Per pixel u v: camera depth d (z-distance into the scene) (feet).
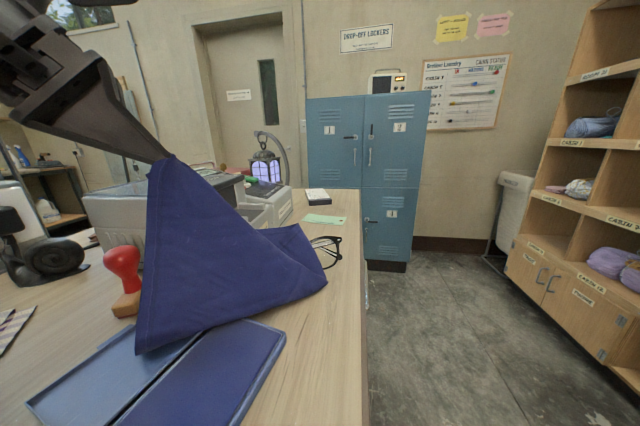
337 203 1.918
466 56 4.942
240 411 0.443
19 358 0.607
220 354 0.556
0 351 0.619
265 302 0.677
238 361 0.537
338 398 0.488
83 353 0.615
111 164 7.836
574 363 3.376
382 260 5.707
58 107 0.446
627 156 3.069
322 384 0.517
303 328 0.671
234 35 6.256
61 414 0.456
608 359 3.002
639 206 3.234
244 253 0.670
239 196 1.130
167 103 6.827
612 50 3.523
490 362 3.433
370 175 4.888
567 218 4.449
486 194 5.870
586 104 3.806
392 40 5.158
